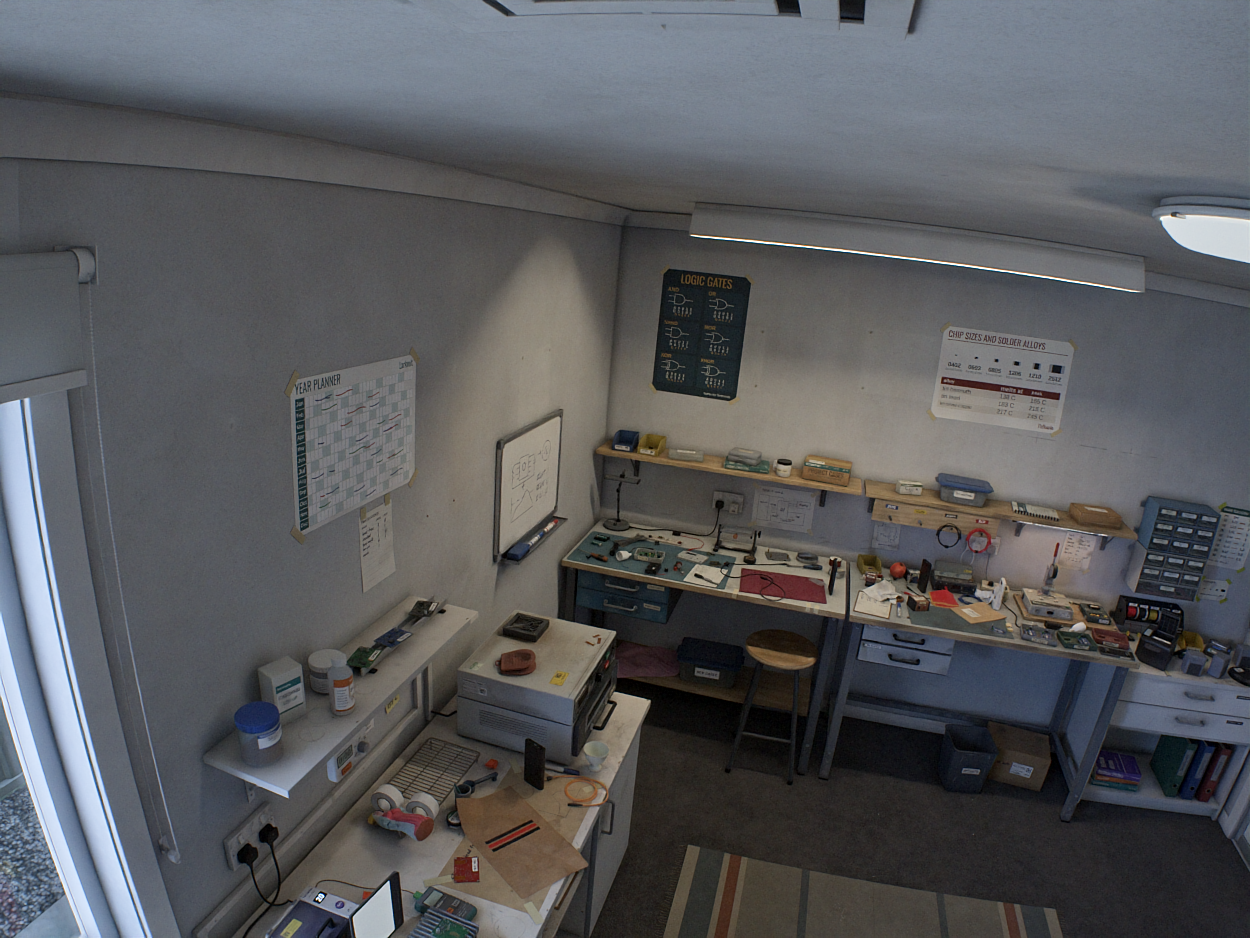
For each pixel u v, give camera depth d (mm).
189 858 1329
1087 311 3032
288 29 566
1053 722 3447
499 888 1692
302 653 1651
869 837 2959
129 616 1153
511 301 2472
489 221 2220
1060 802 3171
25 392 855
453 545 2340
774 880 2709
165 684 1247
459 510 2345
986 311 3162
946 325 3226
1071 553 3305
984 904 2586
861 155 1072
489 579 2657
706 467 3484
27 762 1086
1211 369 2923
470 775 2082
